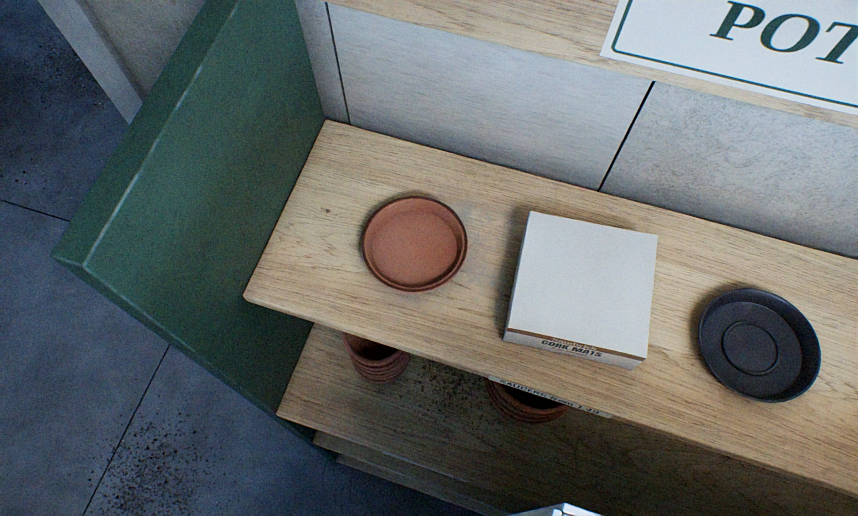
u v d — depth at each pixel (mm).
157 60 1014
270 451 2024
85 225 534
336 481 1984
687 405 779
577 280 784
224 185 712
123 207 547
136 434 2055
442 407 1159
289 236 883
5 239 2352
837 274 845
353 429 1146
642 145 816
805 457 752
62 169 2472
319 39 835
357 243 877
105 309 2232
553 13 619
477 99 839
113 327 2205
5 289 2270
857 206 789
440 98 862
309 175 923
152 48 987
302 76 837
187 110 599
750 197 840
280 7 721
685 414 774
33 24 2777
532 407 946
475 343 815
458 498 1863
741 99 640
